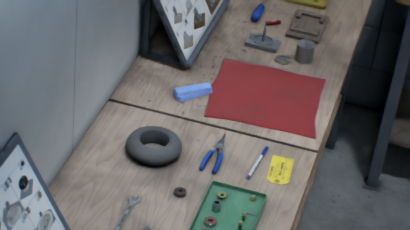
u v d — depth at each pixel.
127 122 2.948
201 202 2.676
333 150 4.413
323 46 3.383
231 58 3.271
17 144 2.342
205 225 2.621
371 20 4.446
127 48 3.096
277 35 3.411
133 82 3.112
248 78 3.188
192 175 2.785
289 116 3.047
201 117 3.002
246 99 3.096
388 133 4.065
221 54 3.285
